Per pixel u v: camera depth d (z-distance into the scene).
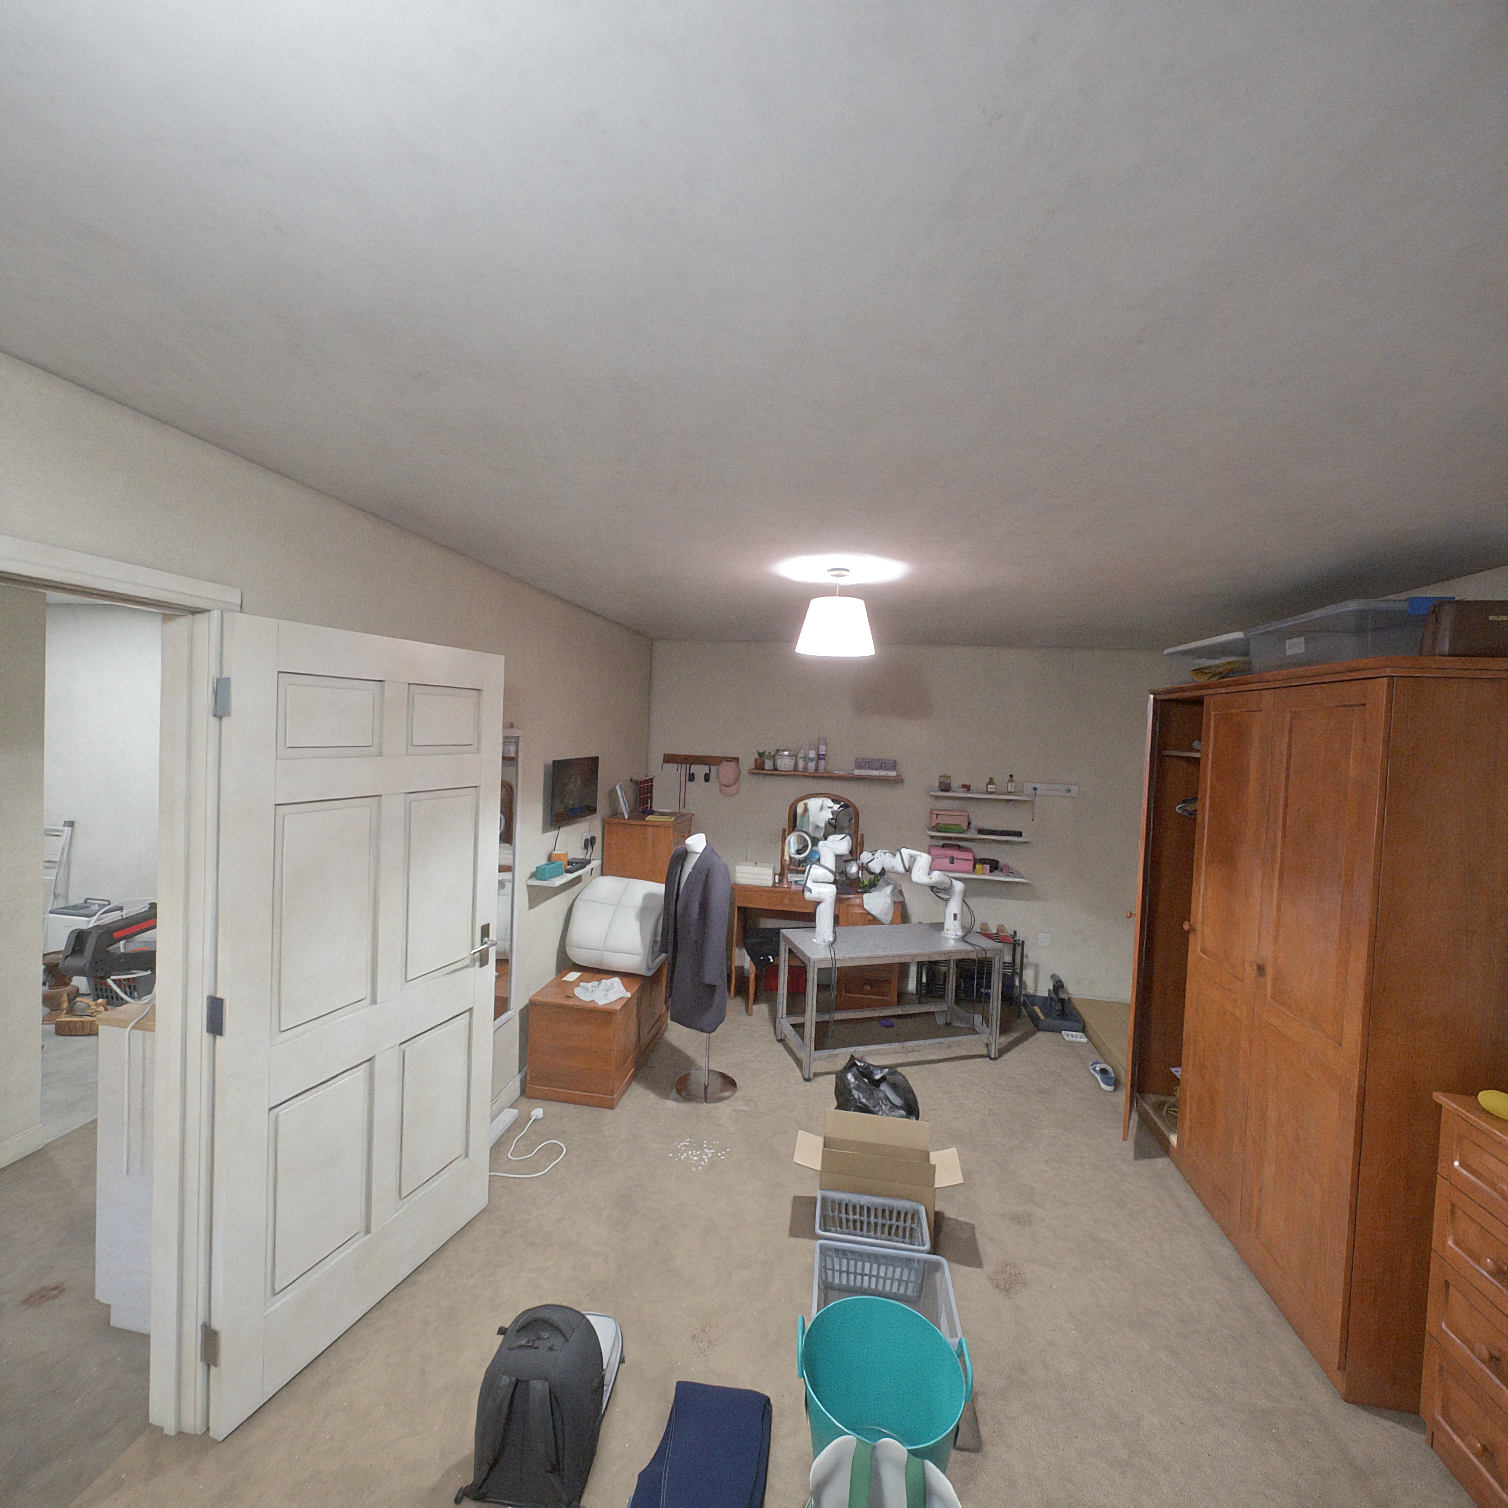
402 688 2.014
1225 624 3.379
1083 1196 2.663
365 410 1.374
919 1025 4.160
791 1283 2.187
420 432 1.470
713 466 1.594
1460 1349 1.658
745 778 4.842
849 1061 2.864
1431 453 1.366
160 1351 1.670
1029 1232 2.457
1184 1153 2.760
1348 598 2.691
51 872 4.443
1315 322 0.963
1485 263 0.834
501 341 1.100
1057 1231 2.467
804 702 4.761
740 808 4.853
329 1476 1.582
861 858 4.103
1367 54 0.591
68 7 0.597
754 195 0.776
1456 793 1.789
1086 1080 3.573
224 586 1.616
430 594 2.408
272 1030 1.718
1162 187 0.741
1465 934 1.793
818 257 0.873
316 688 1.773
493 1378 1.530
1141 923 3.007
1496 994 1.784
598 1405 1.628
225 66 0.646
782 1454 1.671
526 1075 3.270
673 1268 2.227
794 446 1.462
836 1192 2.338
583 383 1.226
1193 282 0.891
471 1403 1.763
